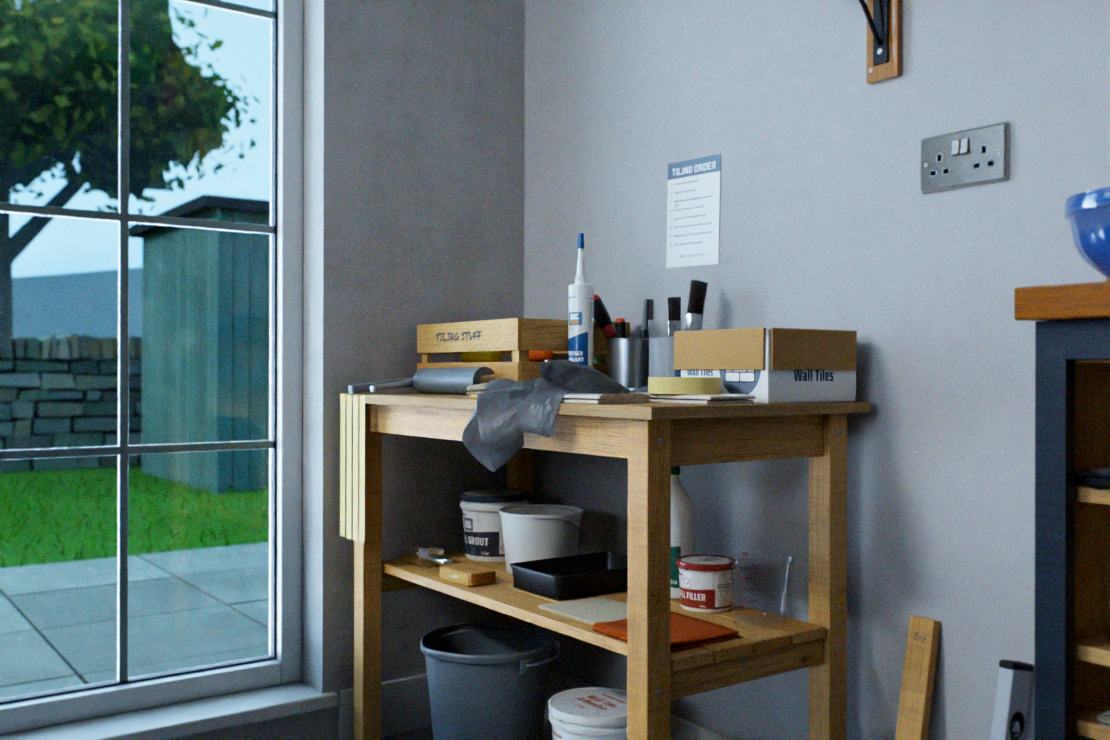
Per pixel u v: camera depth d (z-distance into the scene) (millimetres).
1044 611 1253
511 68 2510
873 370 1710
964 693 1575
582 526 2342
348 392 2262
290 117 2294
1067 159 1449
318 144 2248
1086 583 1300
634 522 1467
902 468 1665
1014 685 1458
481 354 2216
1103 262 1216
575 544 2100
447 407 1850
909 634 1626
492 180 2479
